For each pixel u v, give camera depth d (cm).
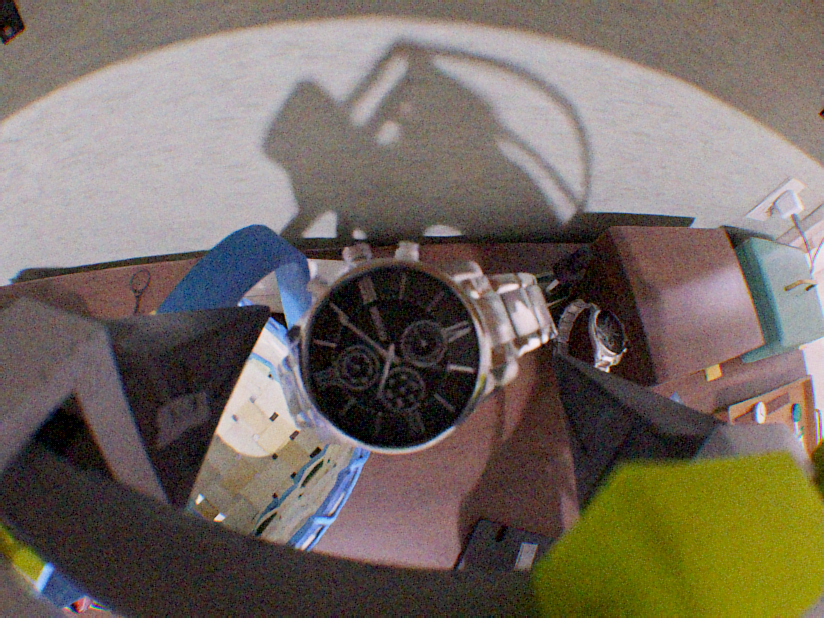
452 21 17.7
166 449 5.1
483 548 27.1
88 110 17.2
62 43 11.2
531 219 40.1
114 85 16.4
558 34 18.2
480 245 38.5
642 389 7.5
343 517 27.9
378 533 27.7
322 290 8.4
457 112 25.1
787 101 18.0
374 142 27.4
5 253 28.0
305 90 21.7
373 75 21.3
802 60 12.6
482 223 40.3
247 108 22.1
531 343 8.9
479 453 31.0
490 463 30.8
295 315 18.1
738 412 34.0
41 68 11.8
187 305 9.7
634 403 6.4
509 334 8.5
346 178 31.2
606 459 6.4
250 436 29.4
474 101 24.1
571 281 29.0
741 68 16.9
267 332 24.2
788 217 32.2
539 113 25.2
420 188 33.6
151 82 17.5
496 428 32.0
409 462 30.2
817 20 7.6
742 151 26.7
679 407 6.4
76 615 17.5
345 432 7.8
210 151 25.2
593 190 35.1
